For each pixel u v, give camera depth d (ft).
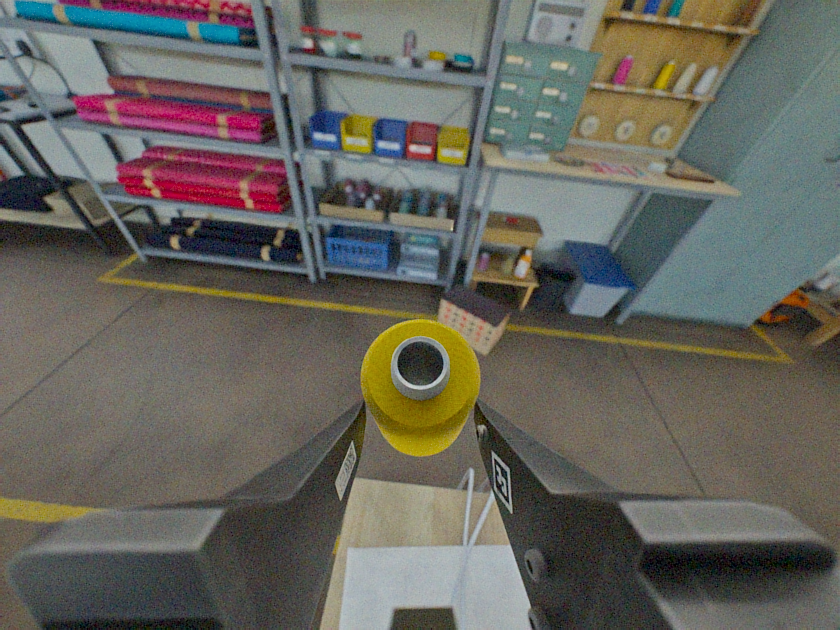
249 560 0.171
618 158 5.239
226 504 0.171
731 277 5.912
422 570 1.199
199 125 4.687
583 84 4.522
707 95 5.131
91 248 6.759
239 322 5.552
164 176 5.293
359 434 0.356
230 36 3.907
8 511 3.251
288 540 0.210
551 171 4.416
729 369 5.844
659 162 5.324
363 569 1.184
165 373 4.643
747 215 5.067
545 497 0.220
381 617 1.092
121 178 5.367
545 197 6.576
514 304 6.704
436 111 5.623
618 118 5.448
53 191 6.420
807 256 5.496
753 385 5.597
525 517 0.255
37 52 5.369
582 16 4.227
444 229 5.742
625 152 5.661
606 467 4.211
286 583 0.210
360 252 6.645
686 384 5.463
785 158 4.449
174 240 6.257
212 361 4.881
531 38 4.399
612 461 4.283
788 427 4.986
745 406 5.221
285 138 4.620
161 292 5.938
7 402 4.097
